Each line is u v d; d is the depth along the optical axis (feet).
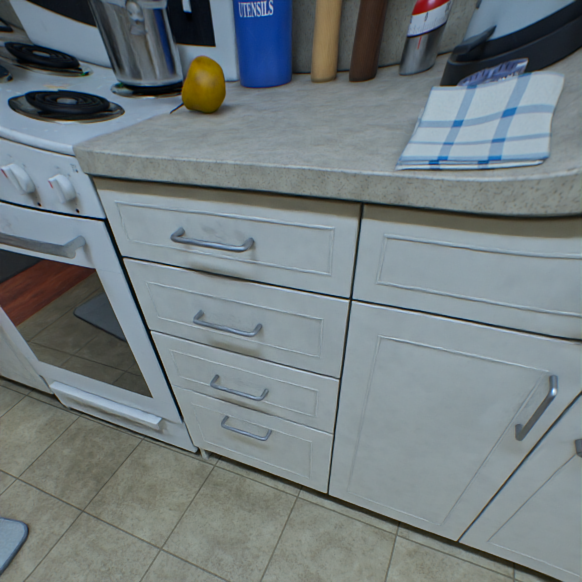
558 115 1.504
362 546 3.403
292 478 3.463
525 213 1.282
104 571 3.386
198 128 2.004
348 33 2.687
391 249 1.600
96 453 4.296
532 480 2.207
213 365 2.722
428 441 2.344
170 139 1.878
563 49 1.872
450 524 2.900
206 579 3.289
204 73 2.081
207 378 2.875
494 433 2.077
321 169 1.450
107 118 2.269
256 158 1.571
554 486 2.169
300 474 3.343
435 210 1.440
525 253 1.398
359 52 2.449
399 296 1.737
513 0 1.858
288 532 3.529
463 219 1.406
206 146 1.750
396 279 1.685
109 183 1.967
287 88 2.603
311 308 1.991
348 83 2.531
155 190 1.880
